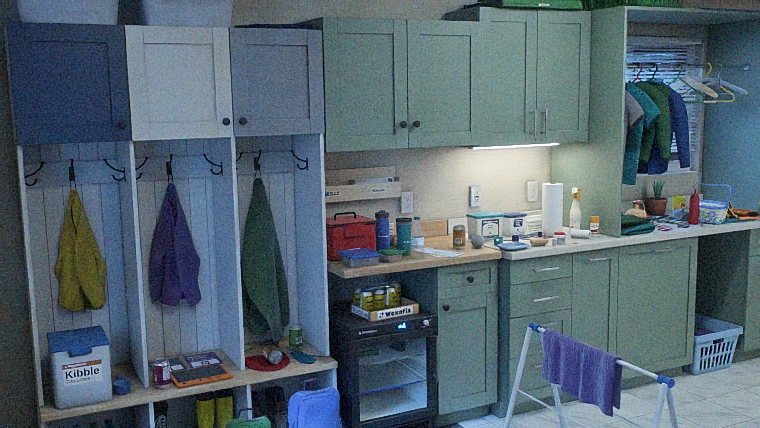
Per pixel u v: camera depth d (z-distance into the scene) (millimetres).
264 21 3791
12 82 2976
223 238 3653
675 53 5058
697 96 5196
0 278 3411
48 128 3052
